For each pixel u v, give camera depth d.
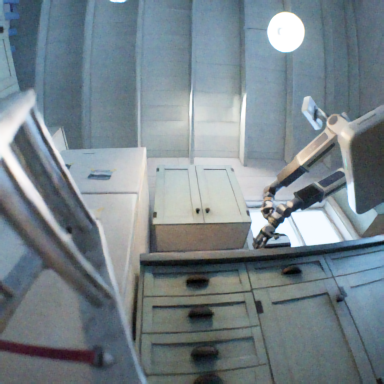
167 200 1.762
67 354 0.351
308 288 0.916
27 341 0.544
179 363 0.679
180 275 0.971
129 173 1.252
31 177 0.506
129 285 0.817
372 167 0.900
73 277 0.355
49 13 2.260
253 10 2.484
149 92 2.649
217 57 2.611
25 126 0.398
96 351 0.358
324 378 0.617
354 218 2.037
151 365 0.667
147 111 2.701
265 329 0.780
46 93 2.520
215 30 2.525
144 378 0.324
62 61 2.447
